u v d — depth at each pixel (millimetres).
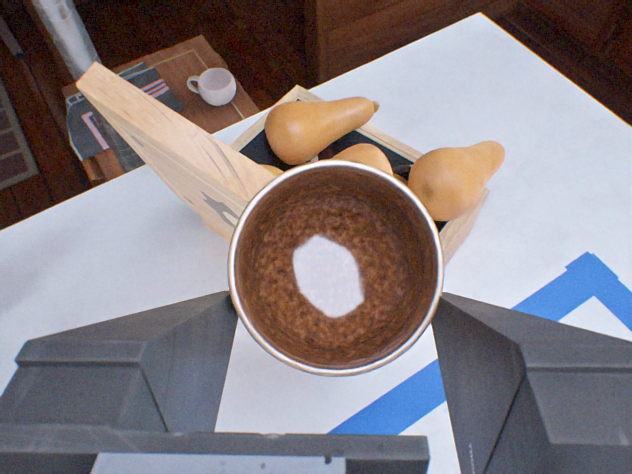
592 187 600
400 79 702
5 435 83
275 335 197
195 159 305
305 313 221
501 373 107
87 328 113
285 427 463
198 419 137
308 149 515
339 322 220
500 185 603
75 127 1200
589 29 1844
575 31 1886
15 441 82
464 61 719
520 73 704
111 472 78
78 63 592
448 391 158
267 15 2166
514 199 593
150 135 317
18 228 581
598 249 556
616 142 636
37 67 2013
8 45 1980
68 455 81
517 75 702
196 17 2165
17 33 2126
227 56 2031
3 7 2227
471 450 130
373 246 224
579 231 568
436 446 453
